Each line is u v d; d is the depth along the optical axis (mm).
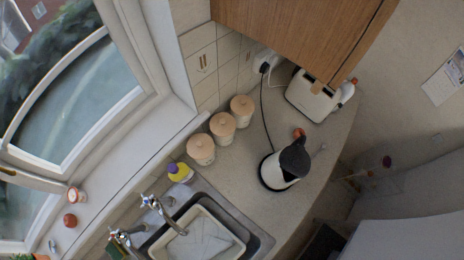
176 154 651
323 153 729
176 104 614
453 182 311
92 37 265
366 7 114
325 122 807
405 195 742
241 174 677
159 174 635
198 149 577
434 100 469
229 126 622
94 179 460
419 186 635
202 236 686
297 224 583
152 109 597
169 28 285
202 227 707
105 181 463
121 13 265
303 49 234
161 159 527
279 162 485
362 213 1140
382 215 868
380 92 822
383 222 550
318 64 233
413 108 647
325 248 1037
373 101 912
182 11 257
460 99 275
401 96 692
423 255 182
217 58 451
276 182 544
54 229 327
